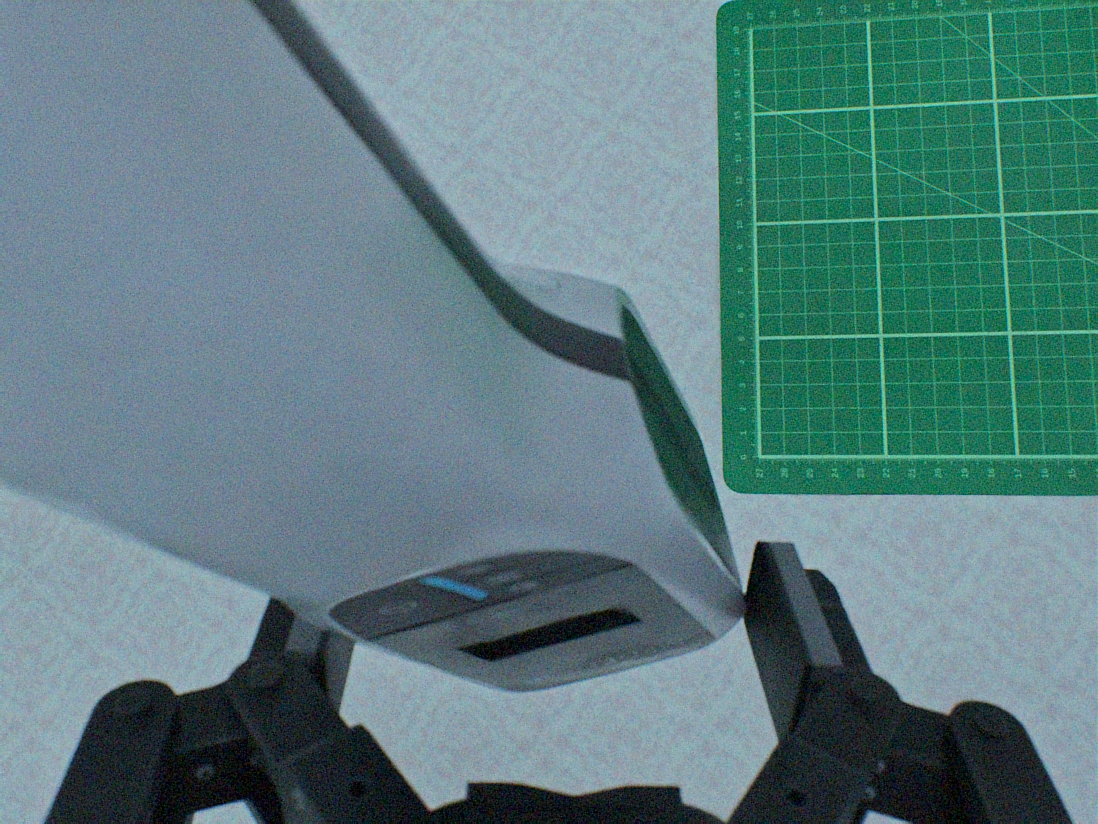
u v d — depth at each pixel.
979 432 0.380
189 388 0.074
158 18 0.058
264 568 0.108
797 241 0.403
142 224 0.059
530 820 0.130
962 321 0.388
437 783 0.394
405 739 0.399
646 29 0.431
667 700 0.385
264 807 0.151
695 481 0.179
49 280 0.061
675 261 0.412
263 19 0.071
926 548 0.379
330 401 0.080
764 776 0.132
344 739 0.133
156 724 0.140
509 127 0.434
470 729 0.395
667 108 0.423
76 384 0.071
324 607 0.126
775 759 0.135
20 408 0.072
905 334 0.390
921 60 0.407
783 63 0.416
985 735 0.147
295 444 0.085
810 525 0.387
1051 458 0.374
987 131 0.398
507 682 0.199
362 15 0.454
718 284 0.408
